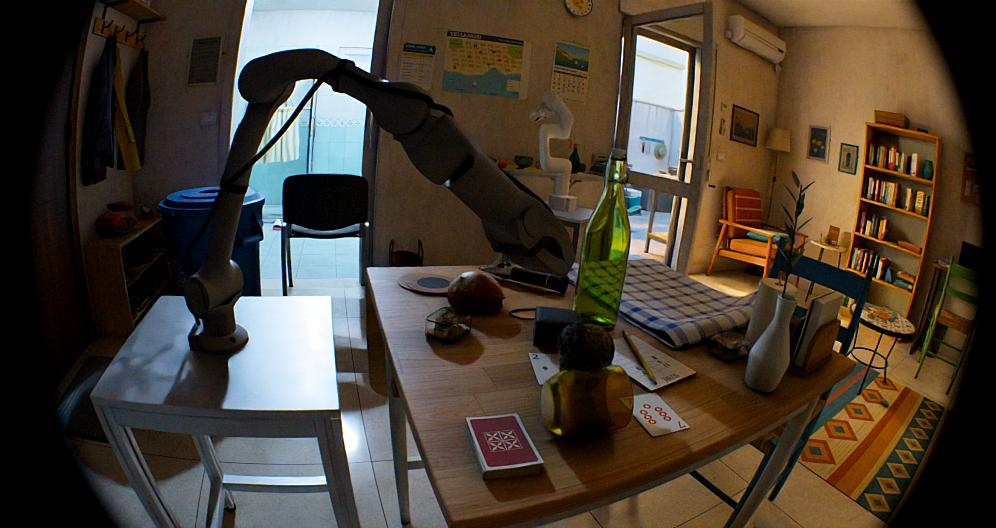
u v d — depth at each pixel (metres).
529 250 0.573
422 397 0.504
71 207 1.255
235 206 0.569
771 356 0.523
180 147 2.127
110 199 1.720
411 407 0.480
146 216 1.979
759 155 3.936
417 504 1.128
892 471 1.033
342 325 2.258
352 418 1.501
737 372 0.604
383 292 0.823
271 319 0.755
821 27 3.110
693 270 3.921
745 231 3.723
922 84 2.128
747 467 1.300
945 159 2.030
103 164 1.403
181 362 0.542
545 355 0.640
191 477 0.960
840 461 1.209
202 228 0.539
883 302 2.730
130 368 0.477
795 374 0.586
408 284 0.864
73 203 1.273
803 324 0.591
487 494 0.355
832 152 3.282
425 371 0.565
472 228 3.010
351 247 3.724
